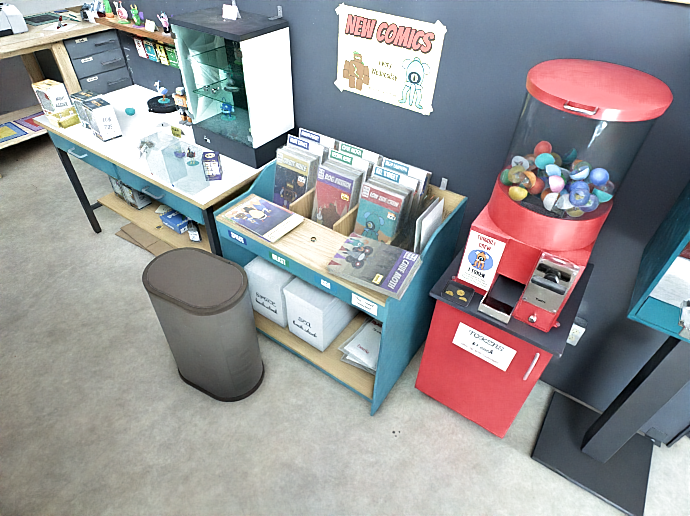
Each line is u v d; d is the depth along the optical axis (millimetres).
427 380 1779
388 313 1385
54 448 1697
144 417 1801
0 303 2255
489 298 1360
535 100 1340
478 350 1500
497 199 1232
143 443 1719
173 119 2229
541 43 1247
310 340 1957
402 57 1515
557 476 1658
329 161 1743
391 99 1631
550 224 1125
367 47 1572
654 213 1318
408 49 1486
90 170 3271
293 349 1964
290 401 1871
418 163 1720
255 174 1848
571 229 1123
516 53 1300
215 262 1647
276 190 1882
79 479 1613
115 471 1637
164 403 1851
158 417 1803
